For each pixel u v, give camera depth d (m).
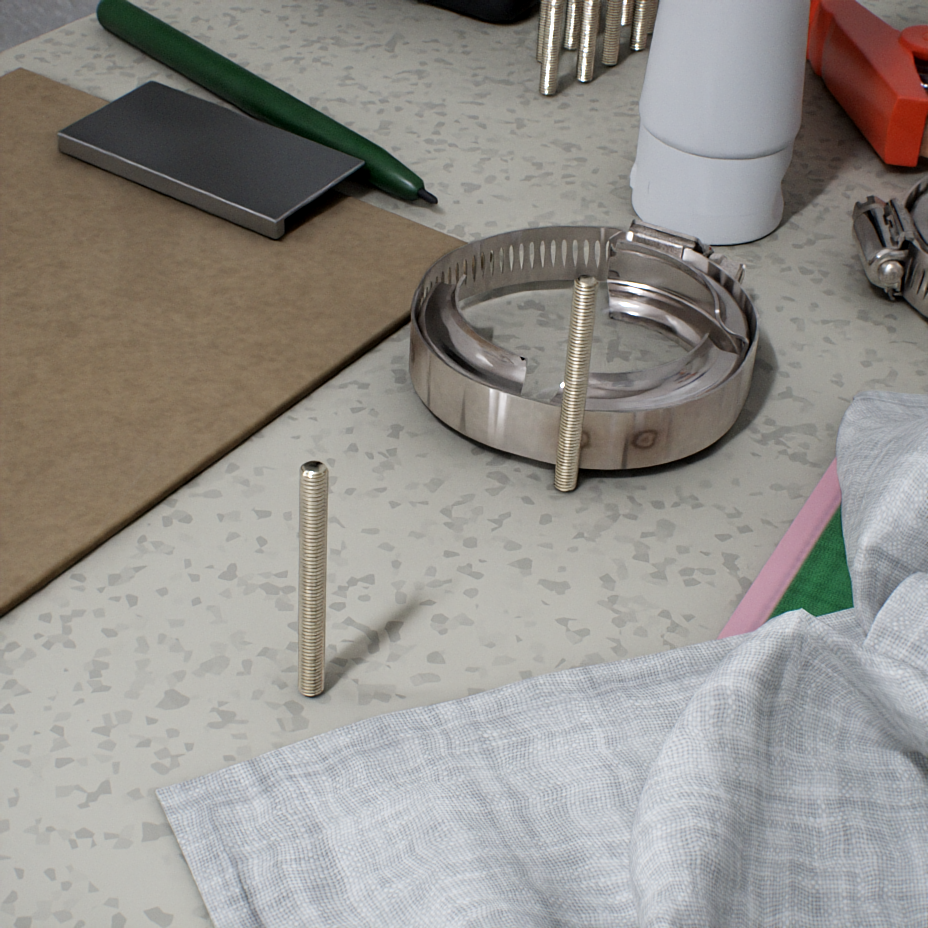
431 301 0.446
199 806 0.341
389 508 0.412
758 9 0.465
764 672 0.320
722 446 0.436
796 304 0.485
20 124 0.529
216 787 0.345
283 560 0.397
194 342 0.452
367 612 0.386
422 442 0.431
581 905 0.324
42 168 0.511
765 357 0.465
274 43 0.584
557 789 0.346
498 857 0.330
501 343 0.464
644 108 0.498
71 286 0.467
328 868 0.332
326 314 0.464
